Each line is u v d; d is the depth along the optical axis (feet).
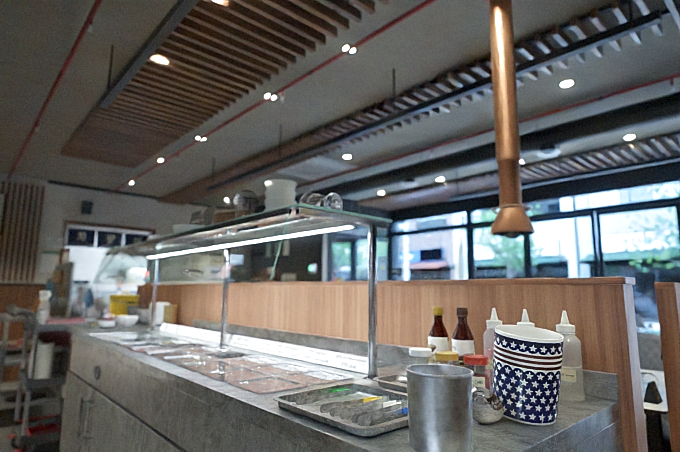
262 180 22.837
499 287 4.141
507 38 7.940
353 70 11.409
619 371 3.334
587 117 13.318
